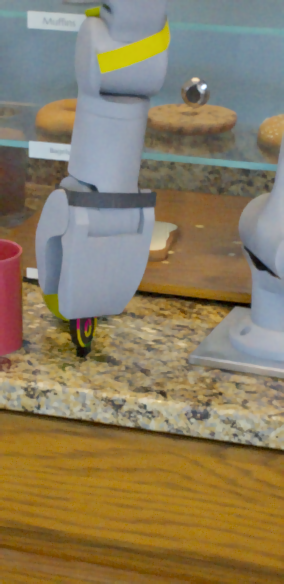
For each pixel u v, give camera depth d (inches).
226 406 52.79
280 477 53.49
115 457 55.30
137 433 55.04
